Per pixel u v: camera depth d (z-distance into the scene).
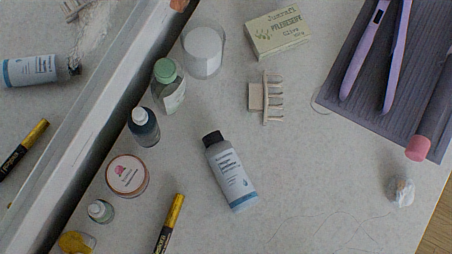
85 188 1.002
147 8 0.707
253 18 0.992
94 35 0.597
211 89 0.960
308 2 1.001
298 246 0.900
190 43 0.899
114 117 0.952
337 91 0.958
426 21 0.993
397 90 0.960
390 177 0.928
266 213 0.912
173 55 0.974
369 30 0.953
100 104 0.690
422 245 1.649
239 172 0.884
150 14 0.706
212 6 0.997
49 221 0.898
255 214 0.911
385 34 0.986
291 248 0.899
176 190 0.919
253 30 0.950
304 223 0.909
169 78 0.802
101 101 0.688
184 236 0.901
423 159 0.877
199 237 0.901
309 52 0.978
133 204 0.912
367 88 0.962
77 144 0.683
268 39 0.947
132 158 0.883
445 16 0.994
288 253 0.897
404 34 0.952
